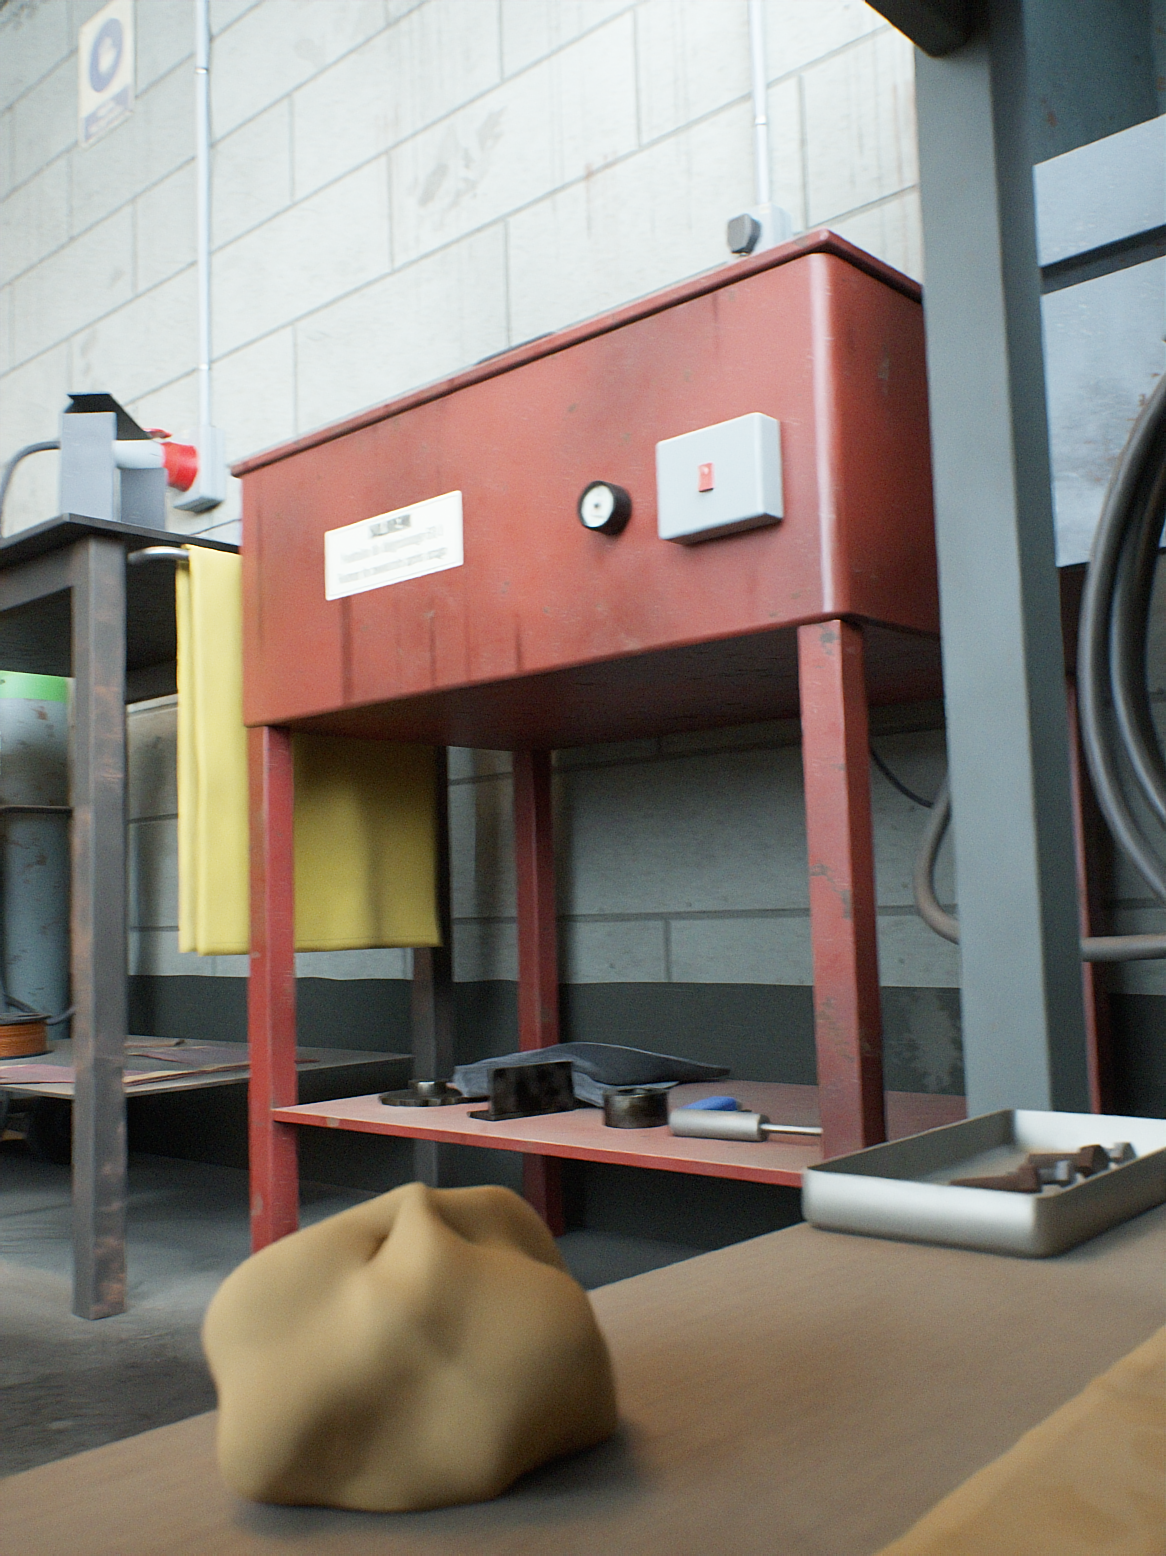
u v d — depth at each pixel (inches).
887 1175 21.11
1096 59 49.78
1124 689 32.48
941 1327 14.66
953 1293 15.91
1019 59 26.43
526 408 50.72
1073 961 24.99
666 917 70.78
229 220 99.87
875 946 41.97
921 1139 21.98
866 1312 15.27
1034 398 25.70
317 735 65.51
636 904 72.12
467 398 52.85
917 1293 15.95
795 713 62.43
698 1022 69.13
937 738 61.19
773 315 43.63
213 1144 96.24
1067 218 36.55
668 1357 13.95
